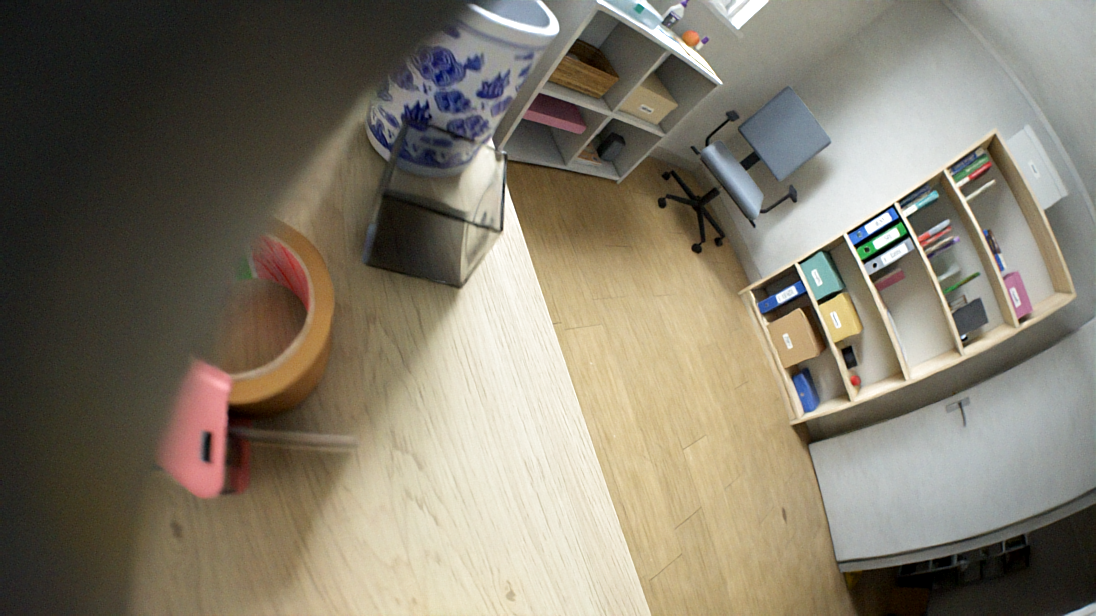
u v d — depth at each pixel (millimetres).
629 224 1811
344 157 267
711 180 2566
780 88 1950
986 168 961
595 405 1223
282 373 141
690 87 1483
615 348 1388
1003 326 1032
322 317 162
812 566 1548
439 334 254
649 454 1259
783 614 1273
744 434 1633
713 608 1096
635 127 1772
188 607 94
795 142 1798
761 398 1858
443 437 225
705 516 1276
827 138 1685
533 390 277
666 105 1498
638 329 1507
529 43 214
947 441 1256
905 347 1574
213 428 110
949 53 1053
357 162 272
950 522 1147
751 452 1609
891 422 1552
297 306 204
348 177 262
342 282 229
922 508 1315
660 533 1133
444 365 247
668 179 2338
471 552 200
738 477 1480
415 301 254
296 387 153
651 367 1455
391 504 189
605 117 1435
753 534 1384
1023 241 935
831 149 1827
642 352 1462
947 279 1347
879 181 1618
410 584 172
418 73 217
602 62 1369
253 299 188
